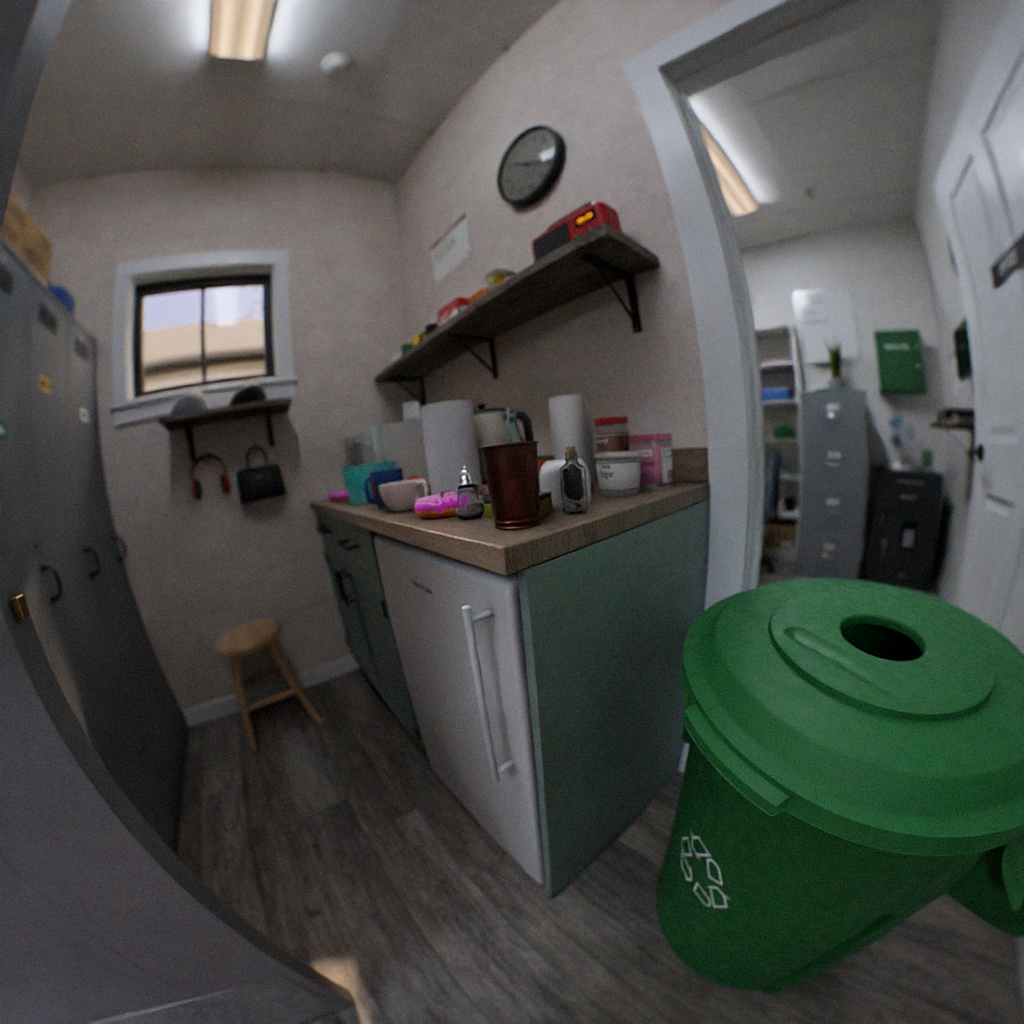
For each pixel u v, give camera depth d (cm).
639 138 56.1
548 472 59.2
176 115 51.5
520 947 50.7
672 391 76.8
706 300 61.8
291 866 69.3
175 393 109.6
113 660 76.7
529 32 55.6
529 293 84.5
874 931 14.3
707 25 25.3
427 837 83.1
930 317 122.2
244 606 141.7
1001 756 10.2
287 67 53.5
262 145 90.0
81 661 58.1
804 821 19.7
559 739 51.0
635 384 84.1
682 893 41.1
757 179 128.9
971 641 22.7
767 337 232.3
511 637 46.9
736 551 71.9
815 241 169.7
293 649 157.5
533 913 59.1
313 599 162.0
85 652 61.4
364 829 85.2
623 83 49.5
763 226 178.9
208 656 131.9
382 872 71.2
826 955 18.8
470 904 62.6
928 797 12.9
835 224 146.0
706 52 31.4
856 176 91.3
